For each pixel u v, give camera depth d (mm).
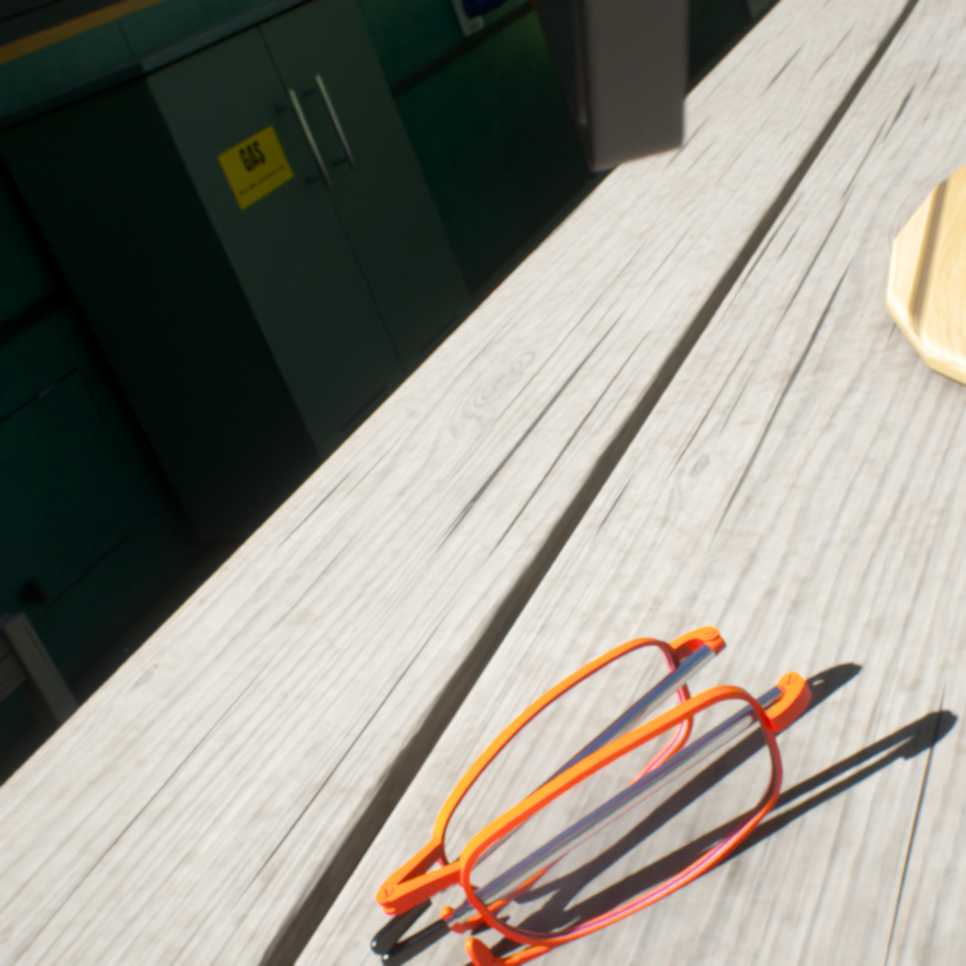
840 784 208
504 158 3862
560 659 271
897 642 235
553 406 400
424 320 2664
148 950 236
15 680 1616
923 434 299
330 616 328
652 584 284
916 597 245
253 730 291
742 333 396
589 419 380
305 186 2387
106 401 2444
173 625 358
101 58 2546
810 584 262
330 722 282
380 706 280
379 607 322
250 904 236
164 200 2180
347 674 298
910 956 175
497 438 393
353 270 2479
